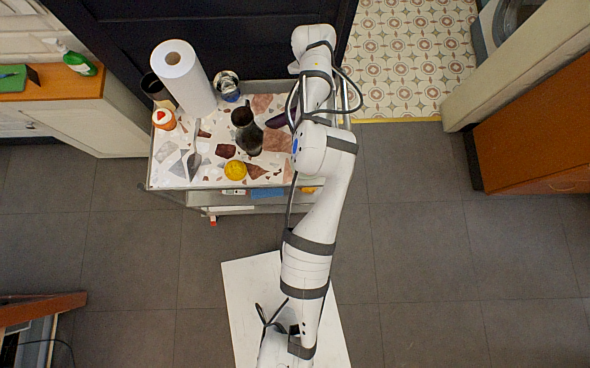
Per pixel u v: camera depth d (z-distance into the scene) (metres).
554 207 1.724
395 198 1.748
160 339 1.570
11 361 1.442
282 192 1.247
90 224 1.728
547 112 1.239
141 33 0.878
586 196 1.739
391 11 2.084
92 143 1.500
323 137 0.453
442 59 1.982
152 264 1.668
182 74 0.737
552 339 1.551
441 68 1.964
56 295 1.491
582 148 1.096
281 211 1.544
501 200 1.738
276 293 0.837
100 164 1.820
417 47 2.007
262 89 0.984
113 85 1.134
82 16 0.809
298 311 0.496
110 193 1.774
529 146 1.336
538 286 1.617
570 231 1.689
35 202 1.765
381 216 1.722
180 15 0.827
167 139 0.941
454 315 1.585
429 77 1.948
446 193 1.752
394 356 1.538
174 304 1.613
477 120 1.699
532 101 1.313
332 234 0.484
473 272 1.639
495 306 1.593
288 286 0.488
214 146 0.933
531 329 1.564
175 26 0.855
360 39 2.029
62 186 1.788
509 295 1.607
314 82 0.531
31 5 0.823
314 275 0.477
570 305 1.591
